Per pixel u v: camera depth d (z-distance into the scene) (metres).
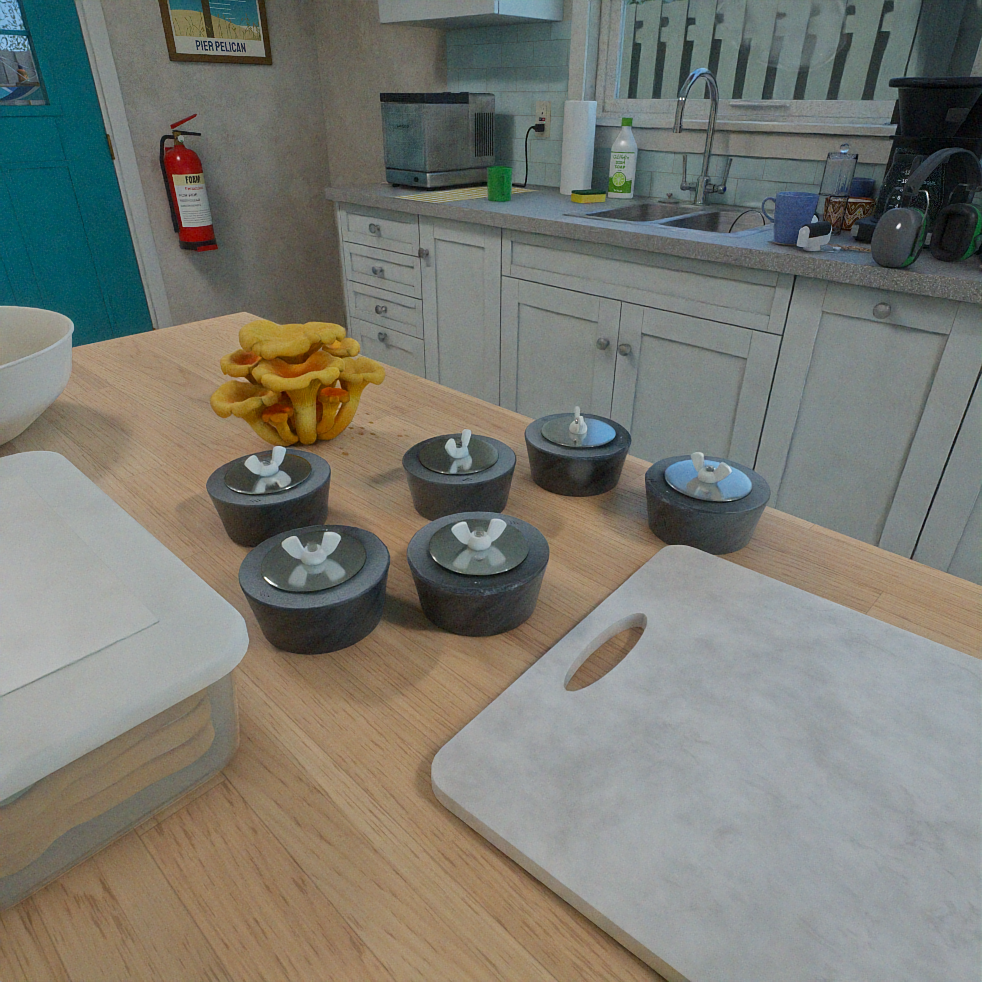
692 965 0.255
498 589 0.402
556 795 0.316
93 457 0.632
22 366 0.593
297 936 0.273
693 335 1.763
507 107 2.595
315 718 0.369
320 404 0.653
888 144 1.808
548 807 0.311
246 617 0.440
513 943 0.271
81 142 2.678
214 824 0.315
